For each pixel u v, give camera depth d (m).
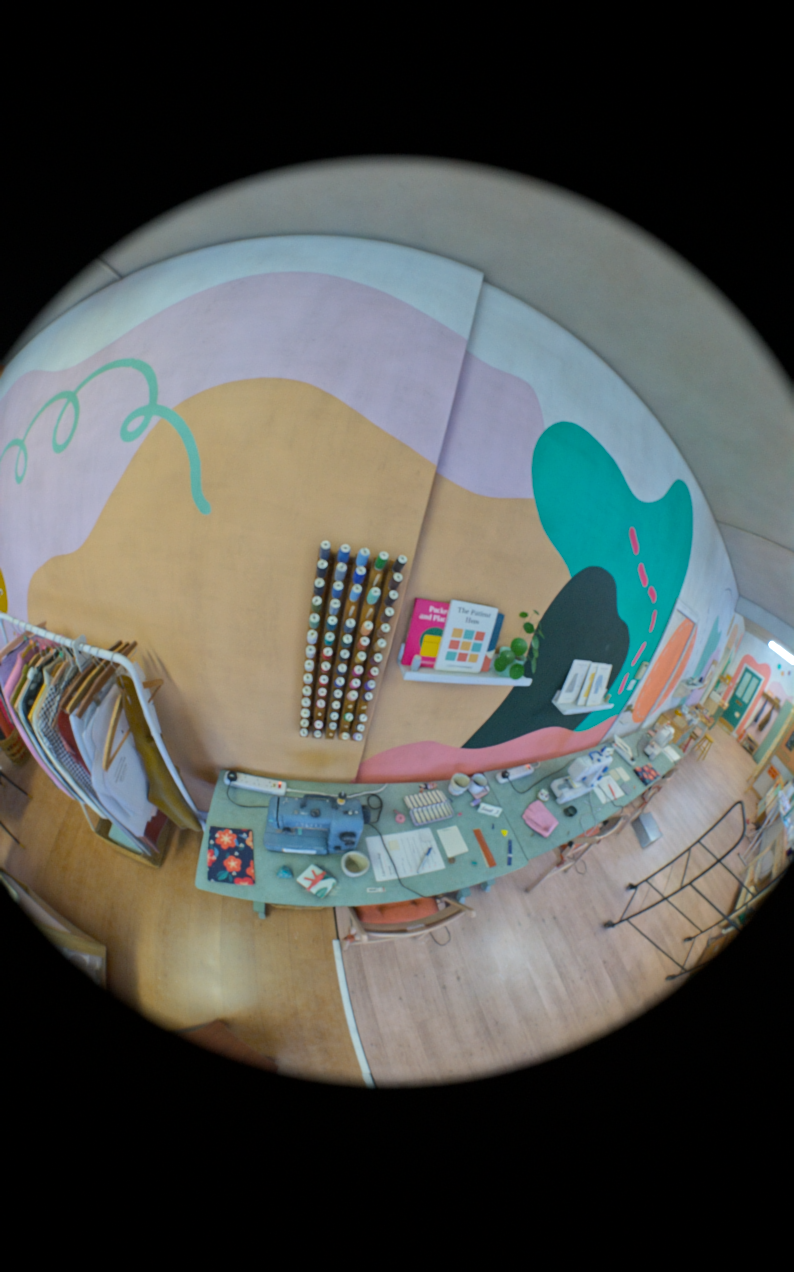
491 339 0.534
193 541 0.630
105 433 0.384
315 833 0.797
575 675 1.213
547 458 0.750
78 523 0.471
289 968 0.483
